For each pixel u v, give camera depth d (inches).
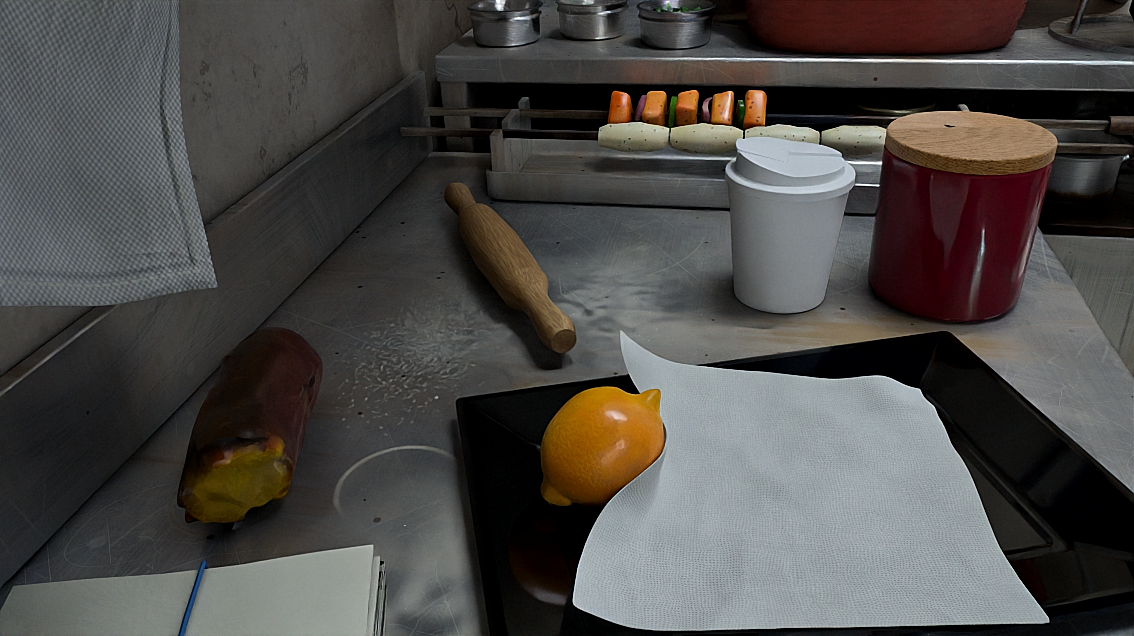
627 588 16.66
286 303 27.70
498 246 27.01
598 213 32.97
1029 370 22.90
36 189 9.94
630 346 21.38
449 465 20.44
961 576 16.48
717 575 17.00
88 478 19.79
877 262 26.05
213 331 24.14
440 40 41.99
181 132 12.06
